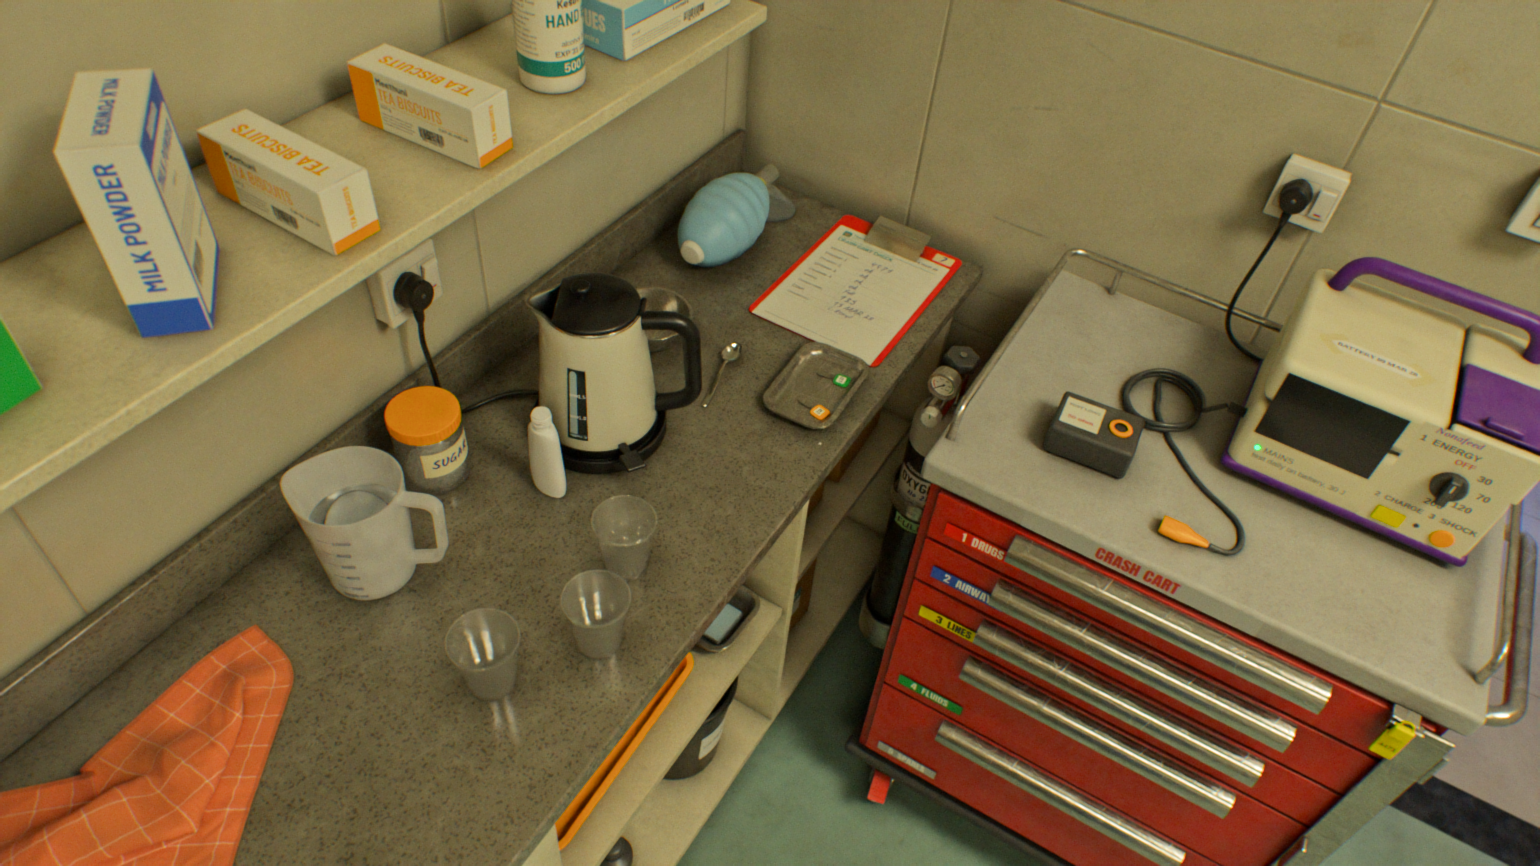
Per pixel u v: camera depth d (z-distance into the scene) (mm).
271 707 1090
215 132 881
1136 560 1253
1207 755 1358
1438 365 1243
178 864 973
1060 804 1599
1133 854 1628
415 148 1006
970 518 1350
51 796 1004
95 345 780
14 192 824
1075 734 1473
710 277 1674
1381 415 1203
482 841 1017
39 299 808
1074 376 1471
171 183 754
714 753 1882
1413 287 1281
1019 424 1391
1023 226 1707
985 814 1811
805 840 1915
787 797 1969
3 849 951
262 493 1185
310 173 853
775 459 1411
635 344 1275
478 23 1189
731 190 1643
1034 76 1544
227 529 1157
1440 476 1204
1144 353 1523
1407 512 1262
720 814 1933
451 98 957
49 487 960
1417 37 1272
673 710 1556
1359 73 1327
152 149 719
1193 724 1374
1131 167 1554
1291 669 1221
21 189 827
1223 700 1296
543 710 1120
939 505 1365
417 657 1149
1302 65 1355
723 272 1686
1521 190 1315
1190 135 1481
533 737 1098
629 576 1253
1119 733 1462
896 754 1804
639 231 1671
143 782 1007
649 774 1483
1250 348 1556
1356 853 2006
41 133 823
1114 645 1337
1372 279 1475
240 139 877
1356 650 1187
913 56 1622
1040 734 1560
